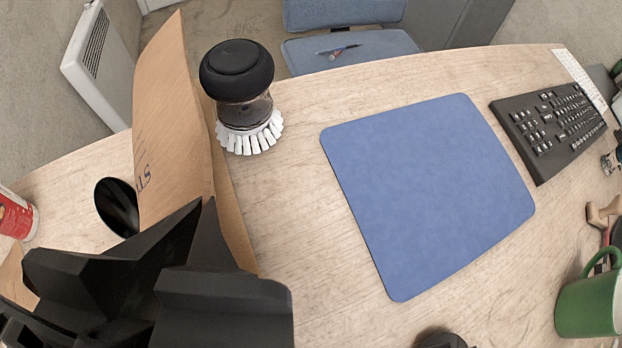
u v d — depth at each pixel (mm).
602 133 297
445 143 276
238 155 265
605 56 512
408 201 244
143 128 192
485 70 349
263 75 188
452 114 296
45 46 480
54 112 524
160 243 82
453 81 329
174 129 161
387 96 307
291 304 50
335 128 278
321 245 228
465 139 280
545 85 355
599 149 300
